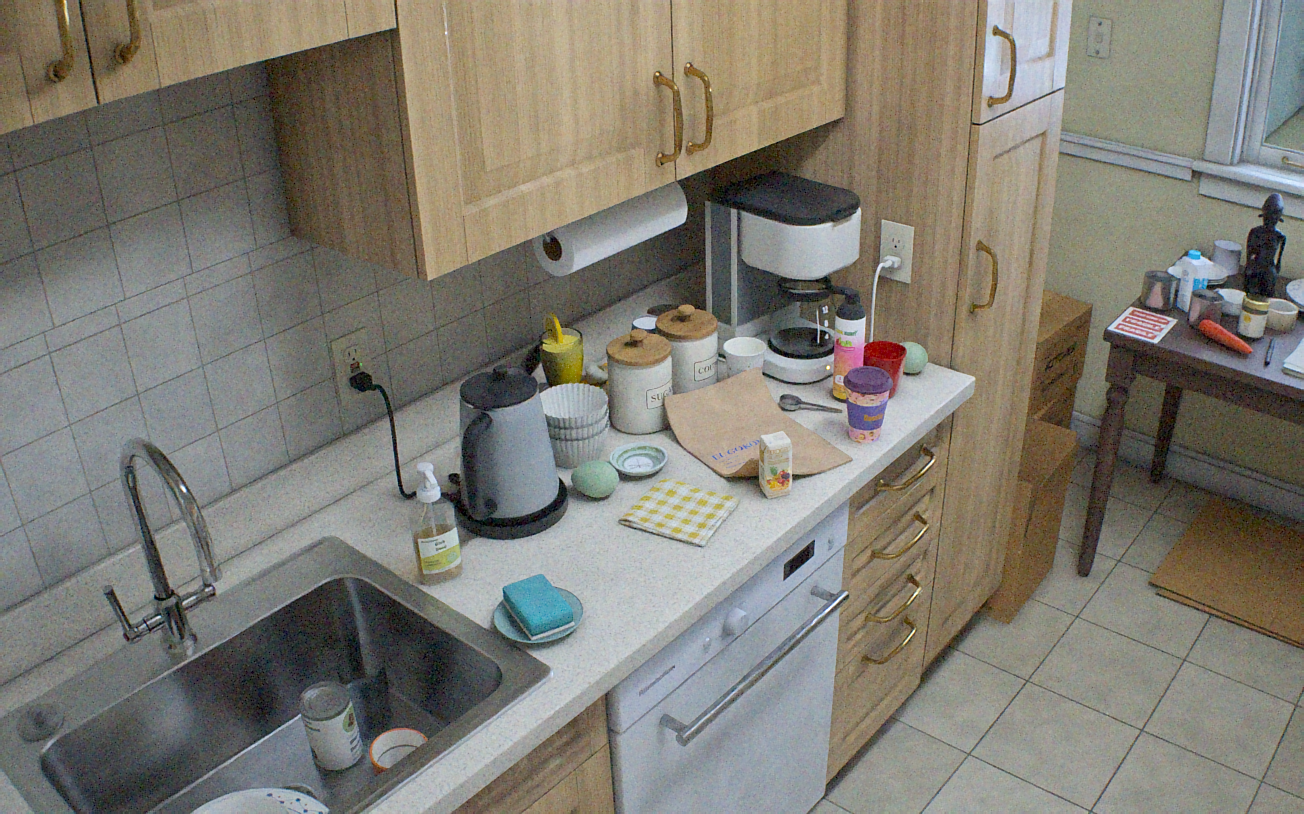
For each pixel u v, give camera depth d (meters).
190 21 1.114
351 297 1.787
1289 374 2.515
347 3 1.255
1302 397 2.457
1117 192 3.292
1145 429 3.536
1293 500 3.262
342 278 1.762
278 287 1.674
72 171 1.367
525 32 1.477
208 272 1.573
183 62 1.124
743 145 1.921
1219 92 2.948
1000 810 2.397
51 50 1.009
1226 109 2.955
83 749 1.421
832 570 2.010
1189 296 2.797
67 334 1.430
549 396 1.970
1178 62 3.008
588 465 1.841
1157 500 3.410
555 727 1.452
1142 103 3.128
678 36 1.710
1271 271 2.791
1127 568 3.123
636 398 1.995
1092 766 2.489
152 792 1.521
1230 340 2.619
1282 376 2.507
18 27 0.976
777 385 2.179
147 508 1.605
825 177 2.234
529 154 1.554
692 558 1.714
